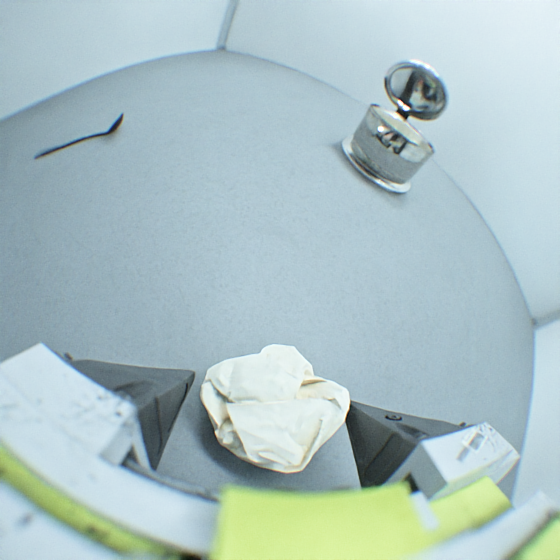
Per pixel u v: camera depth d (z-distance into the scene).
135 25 0.204
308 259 0.177
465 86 0.208
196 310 0.139
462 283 0.234
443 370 0.173
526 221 0.275
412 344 0.173
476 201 0.375
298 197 0.201
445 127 0.322
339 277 0.178
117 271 0.131
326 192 0.215
